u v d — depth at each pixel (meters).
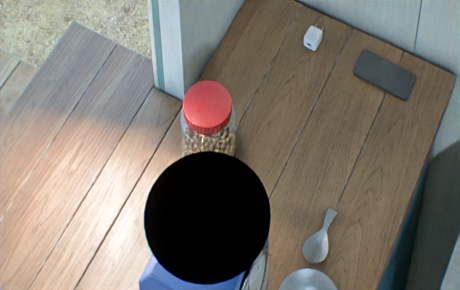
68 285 1.988
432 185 2.607
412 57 2.338
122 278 1.996
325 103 2.258
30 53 3.720
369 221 2.066
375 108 2.247
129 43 3.739
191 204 1.797
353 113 2.239
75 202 2.108
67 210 2.096
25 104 2.274
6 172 2.159
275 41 2.376
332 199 2.101
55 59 2.356
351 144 2.187
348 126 2.217
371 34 2.408
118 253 2.031
